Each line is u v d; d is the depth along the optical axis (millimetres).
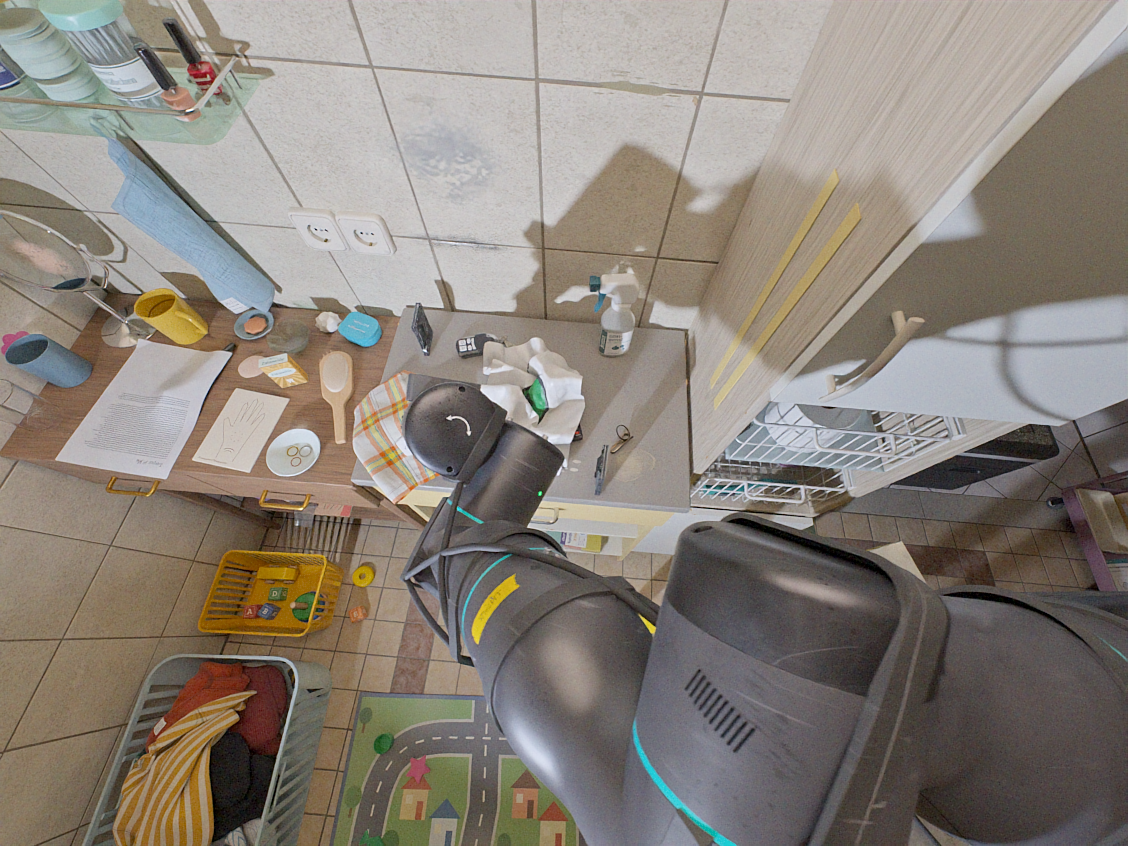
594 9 455
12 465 818
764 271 543
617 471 770
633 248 732
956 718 146
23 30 442
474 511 467
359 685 1345
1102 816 155
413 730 1297
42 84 481
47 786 921
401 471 754
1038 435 1321
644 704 175
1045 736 158
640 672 230
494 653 244
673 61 490
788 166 501
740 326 610
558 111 547
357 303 923
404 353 860
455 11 466
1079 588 1532
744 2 440
